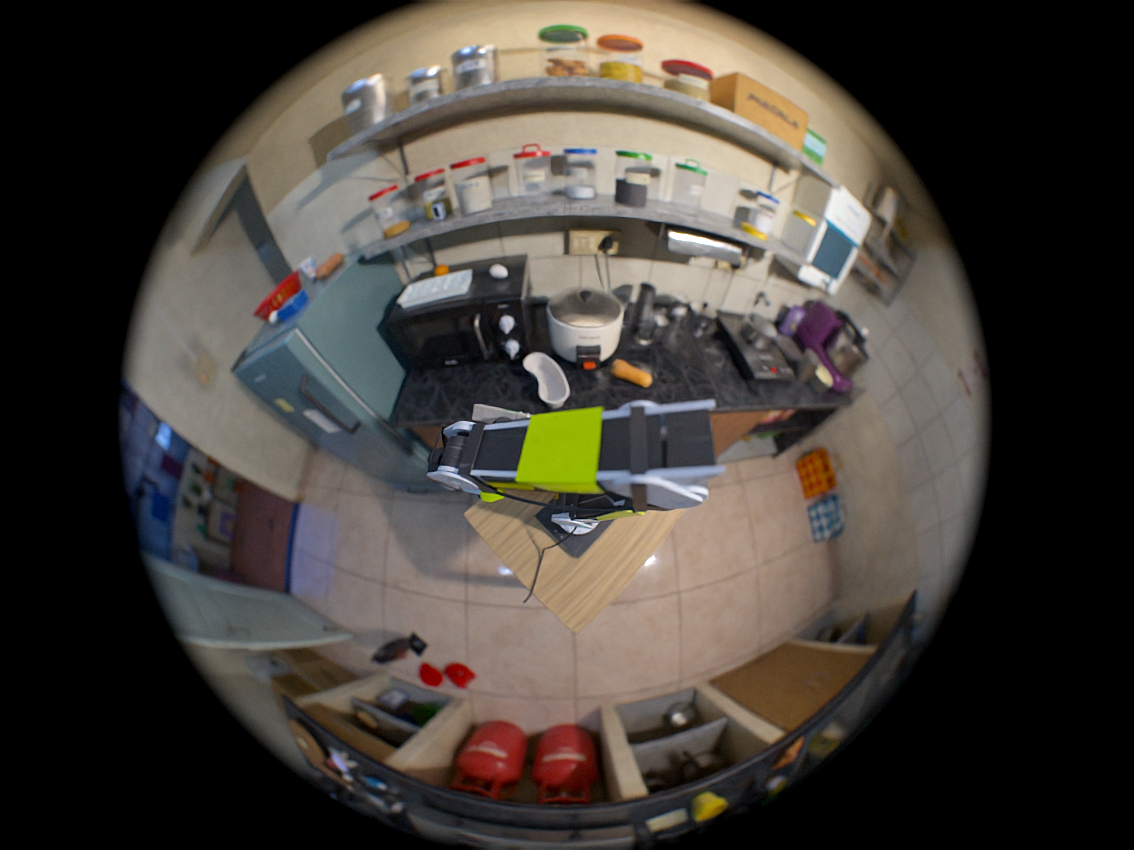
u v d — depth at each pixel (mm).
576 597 456
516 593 1136
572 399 747
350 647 814
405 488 1391
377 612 1004
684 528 1264
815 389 722
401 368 884
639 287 830
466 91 177
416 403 771
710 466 148
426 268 813
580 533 459
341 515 1337
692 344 862
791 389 738
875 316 552
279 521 1237
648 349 848
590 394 754
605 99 263
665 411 185
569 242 757
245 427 843
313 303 402
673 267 841
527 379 795
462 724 569
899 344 397
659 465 167
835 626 541
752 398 722
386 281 716
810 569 930
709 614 966
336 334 513
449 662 886
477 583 1163
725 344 866
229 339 616
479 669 877
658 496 190
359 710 350
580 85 187
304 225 451
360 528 1299
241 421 804
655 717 617
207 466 823
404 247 709
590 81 175
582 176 462
